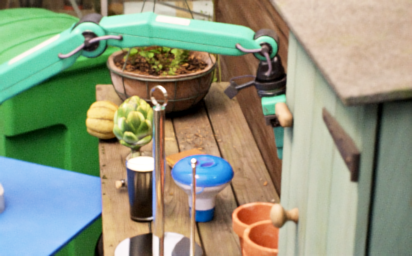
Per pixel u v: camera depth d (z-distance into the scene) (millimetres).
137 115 2182
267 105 1894
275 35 1900
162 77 2419
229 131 2454
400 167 962
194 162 1746
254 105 2707
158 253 1851
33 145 3041
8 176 2260
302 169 1217
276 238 1666
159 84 2430
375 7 1147
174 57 2639
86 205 2131
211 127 2510
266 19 2515
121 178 2181
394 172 963
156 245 1846
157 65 2572
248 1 2771
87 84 3072
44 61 1914
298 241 1253
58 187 2212
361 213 978
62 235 2002
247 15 2770
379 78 931
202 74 2463
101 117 2331
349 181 997
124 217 2006
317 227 1145
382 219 982
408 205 979
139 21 1878
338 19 1118
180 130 2453
